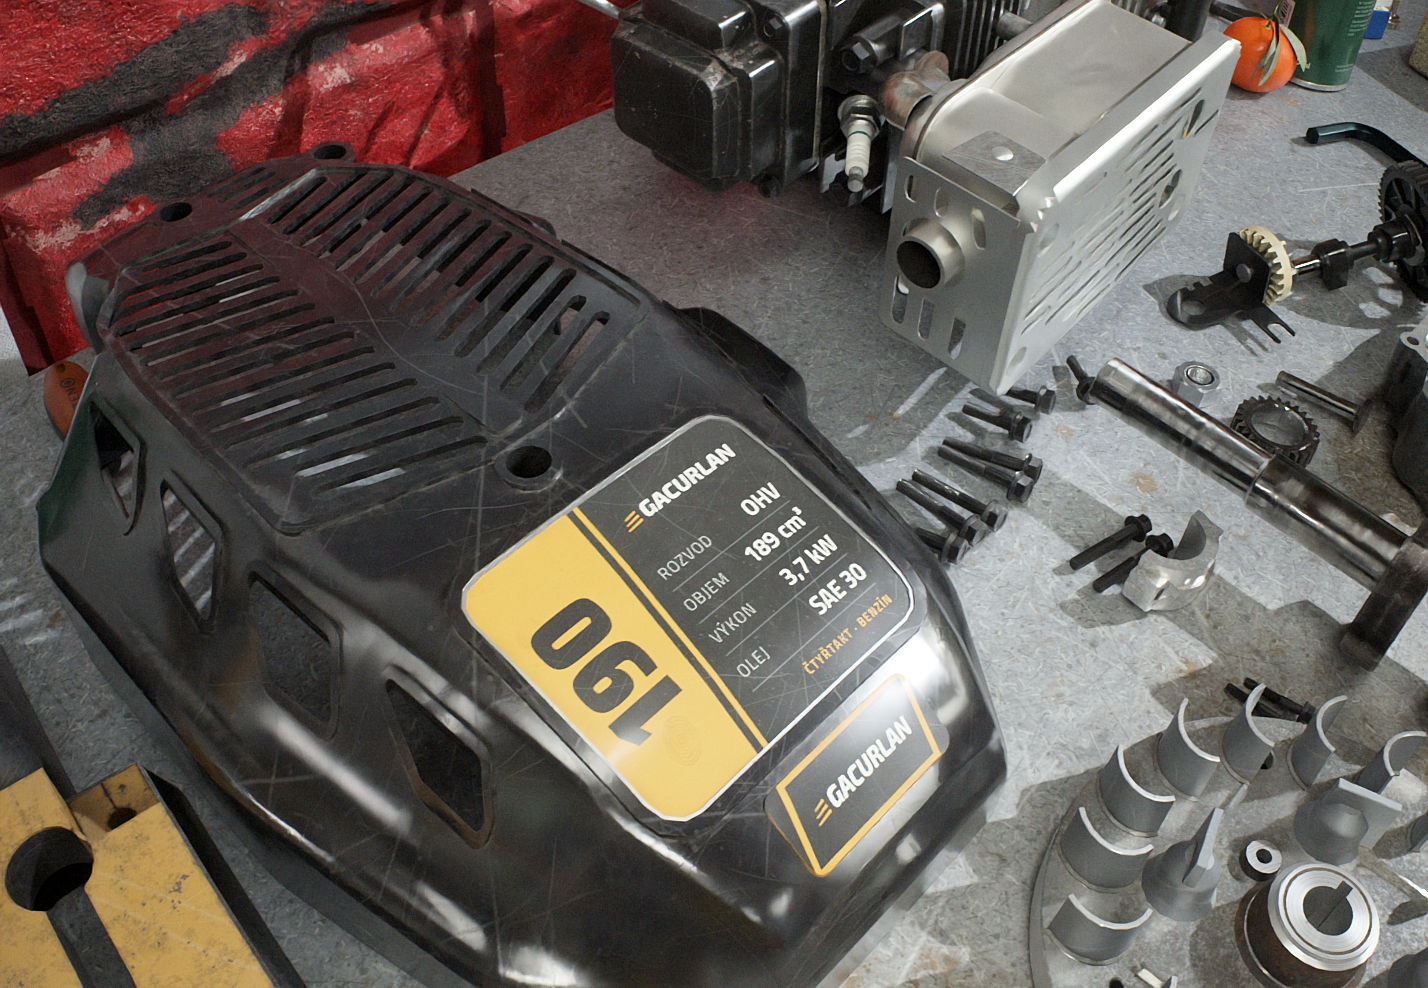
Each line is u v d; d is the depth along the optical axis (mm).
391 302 438
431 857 356
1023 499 532
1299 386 589
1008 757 451
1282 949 363
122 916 346
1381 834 395
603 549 373
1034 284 484
